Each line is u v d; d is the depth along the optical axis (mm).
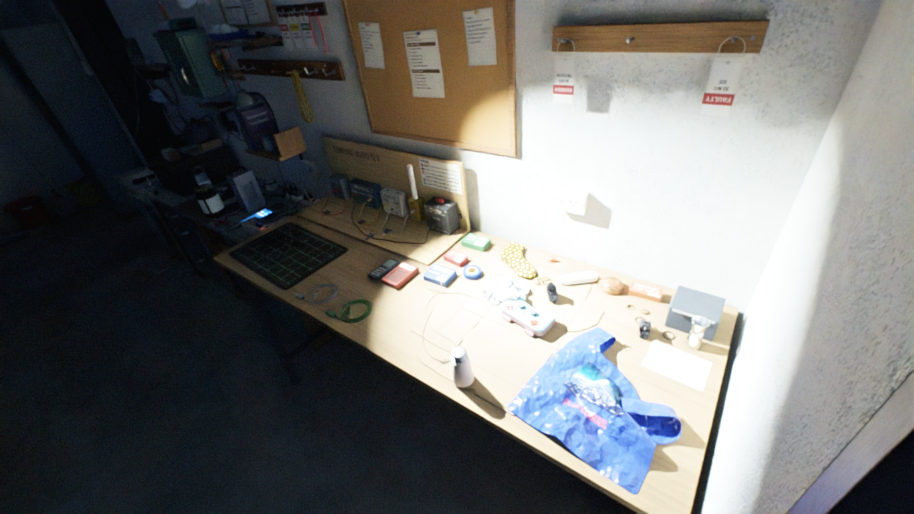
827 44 780
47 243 3807
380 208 1752
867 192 441
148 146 3856
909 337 259
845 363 344
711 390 948
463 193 1525
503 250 1472
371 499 1628
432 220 1611
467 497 1598
